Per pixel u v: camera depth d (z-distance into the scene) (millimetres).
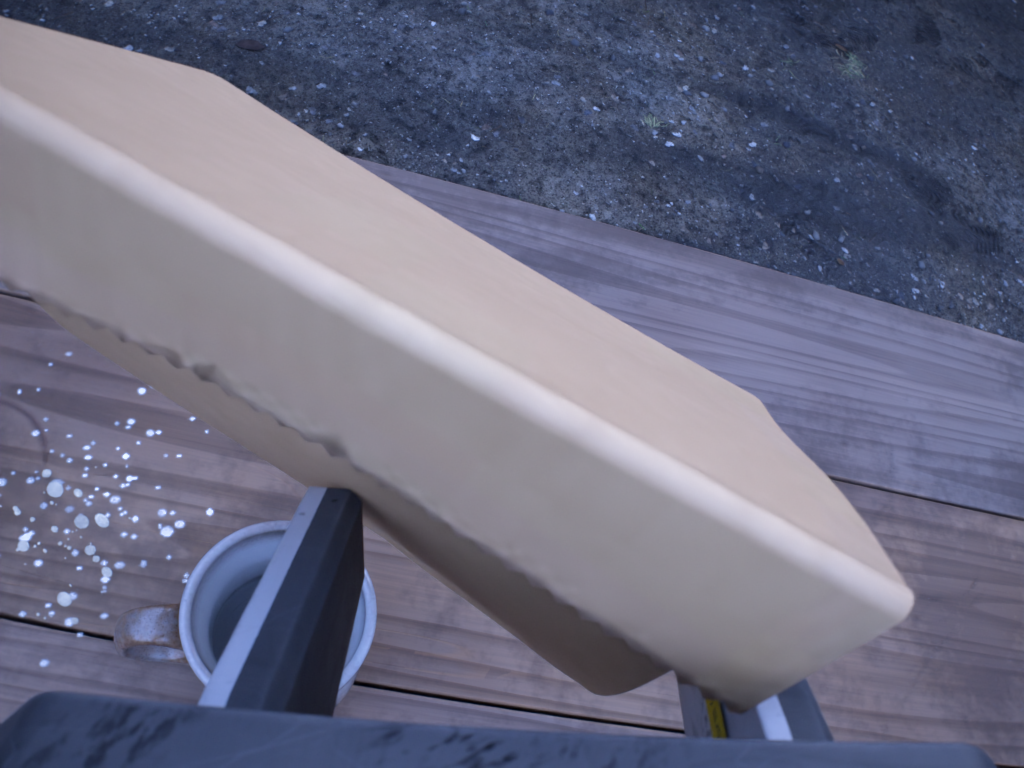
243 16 1654
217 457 435
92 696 71
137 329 86
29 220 78
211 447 437
